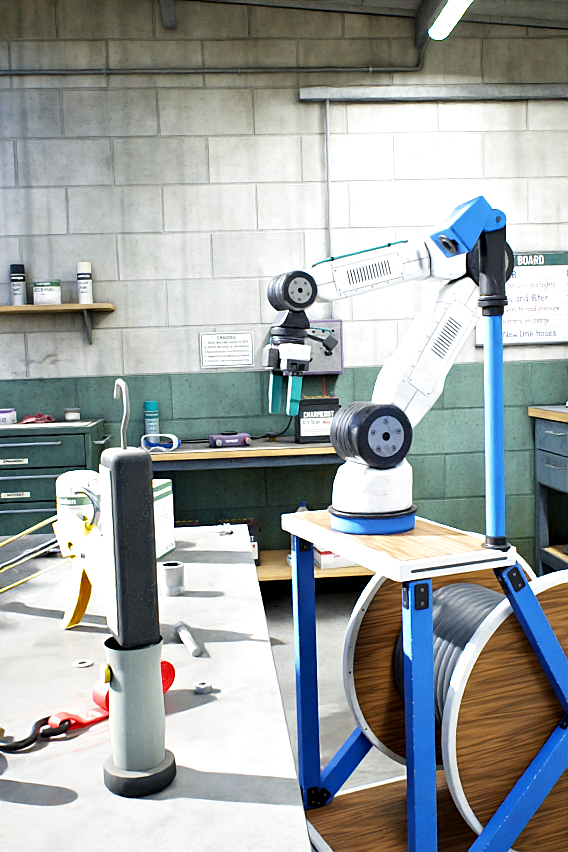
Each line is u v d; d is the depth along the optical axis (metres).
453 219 1.404
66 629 1.096
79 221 3.998
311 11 4.012
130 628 0.659
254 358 4.110
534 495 4.272
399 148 4.091
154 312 4.056
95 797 0.668
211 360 4.087
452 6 3.429
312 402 3.748
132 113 3.981
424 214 4.123
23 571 1.415
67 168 3.977
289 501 4.174
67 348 4.036
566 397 4.246
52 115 3.954
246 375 4.112
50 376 4.040
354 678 1.888
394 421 1.634
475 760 1.530
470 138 4.114
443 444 4.214
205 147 4.020
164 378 4.082
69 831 0.620
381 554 1.469
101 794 0.672
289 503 4.175
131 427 4.087
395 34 4.050
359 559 1.523
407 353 1.685
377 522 1.616
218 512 4.151
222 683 0.896
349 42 4.036
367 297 4.130
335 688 3.001
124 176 3.999
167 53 3.974
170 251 4.041
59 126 3.960
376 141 4.080
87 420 3.946
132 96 3.976
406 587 1.413
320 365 3.984
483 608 1.799
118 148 3.988
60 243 3.999
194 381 4.095
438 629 1.815
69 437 3.611
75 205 3.991
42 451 3.606
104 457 0.671
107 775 0.674
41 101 3.945
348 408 1.691
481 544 1.499
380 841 1.777
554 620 1.580
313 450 3.598
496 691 1.538
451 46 4.074
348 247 4.106
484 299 1.446
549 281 4.180
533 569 4.297
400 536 1.602
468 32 4.076
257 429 4.136
